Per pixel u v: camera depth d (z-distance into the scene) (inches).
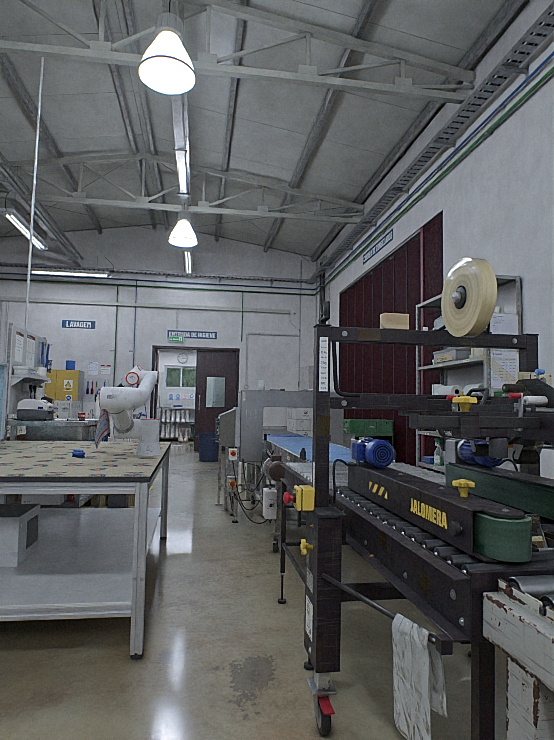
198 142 289.41
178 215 281.27
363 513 59.45
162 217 420.37
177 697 68.69
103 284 422.30
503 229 171.46
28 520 100.38
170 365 572.16
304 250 441.05
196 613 96.97
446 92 189.30
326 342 67.64
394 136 250.63
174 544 144.76
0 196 288.81
